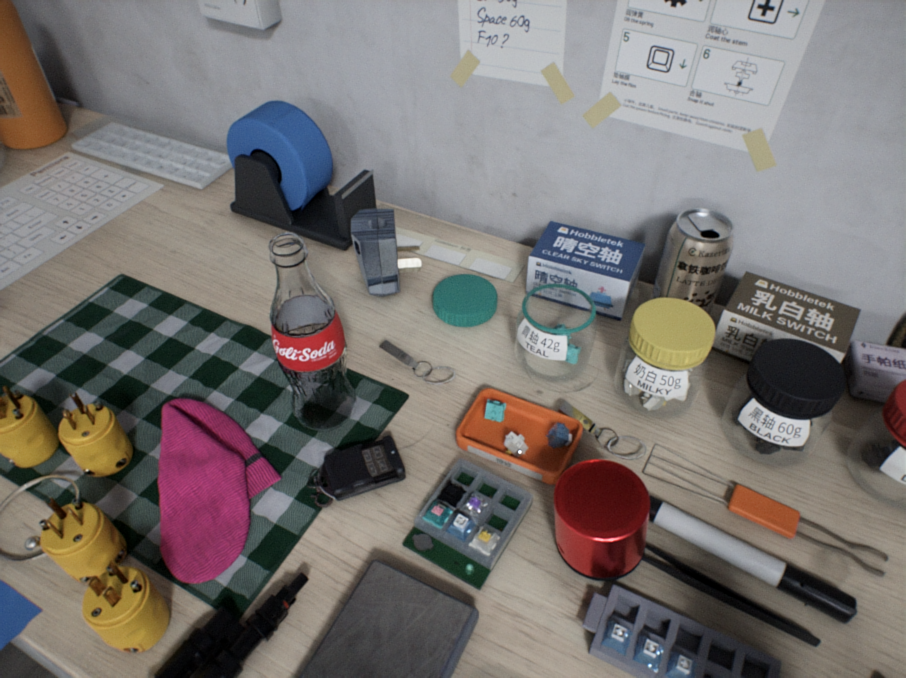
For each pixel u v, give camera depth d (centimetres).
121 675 41.6
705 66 55.0
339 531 48.2
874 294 60.2
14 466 52.6
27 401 50.8
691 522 46.4
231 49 79.5
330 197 76.5
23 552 47.5
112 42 89.2
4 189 80.7
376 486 50.2
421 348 61.0
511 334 62.1
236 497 49.2
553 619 43.5
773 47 51.8
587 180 67.0
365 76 72.4
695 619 43.4
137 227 75.0
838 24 49.0
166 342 62.0
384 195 82.3
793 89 53.0
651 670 40.3
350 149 80.2
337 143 80.6
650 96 58.7
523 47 61.5
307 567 46.3
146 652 42.5
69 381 58.7
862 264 59.0
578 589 44.9
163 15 81.5
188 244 72.7
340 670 39.6
